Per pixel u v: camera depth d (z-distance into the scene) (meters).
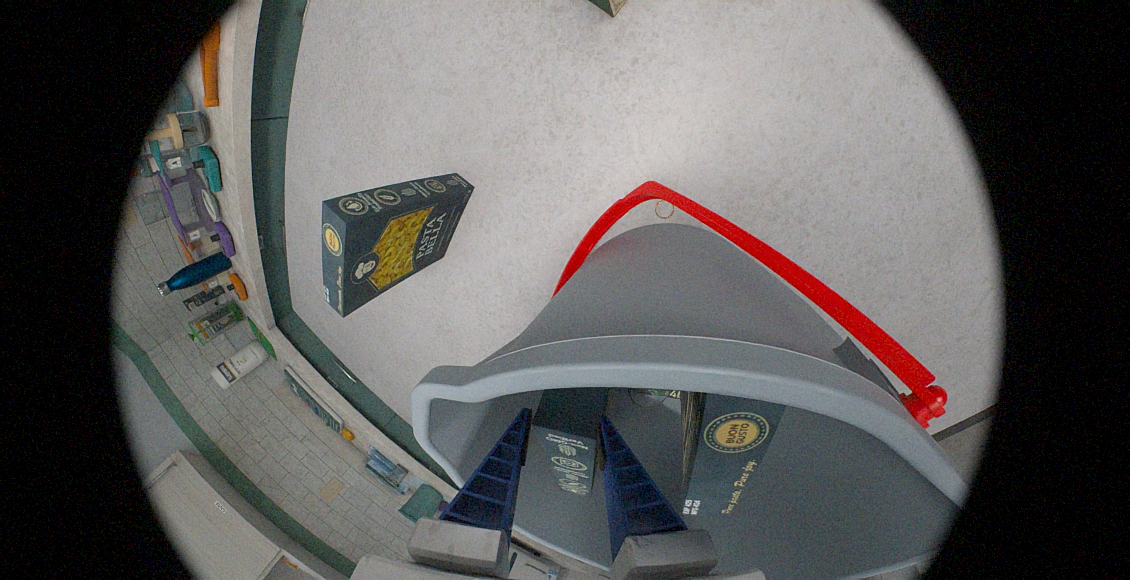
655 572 0.057
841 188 0.192
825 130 0.174
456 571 0.059
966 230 0.143
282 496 0.909
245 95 0.282
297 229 0.520
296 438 1.088
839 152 0.177
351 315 0.623
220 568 0.470
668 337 0.072
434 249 0.357
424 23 0.225
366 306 0.570
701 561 0.058
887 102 0.135
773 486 0.216
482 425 0.202
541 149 0.278
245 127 0.324
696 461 0.121
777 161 0.206
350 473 1.191
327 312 0.674
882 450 0.137
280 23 0.253
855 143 0.167
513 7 0.199
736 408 0.096
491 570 0.057
